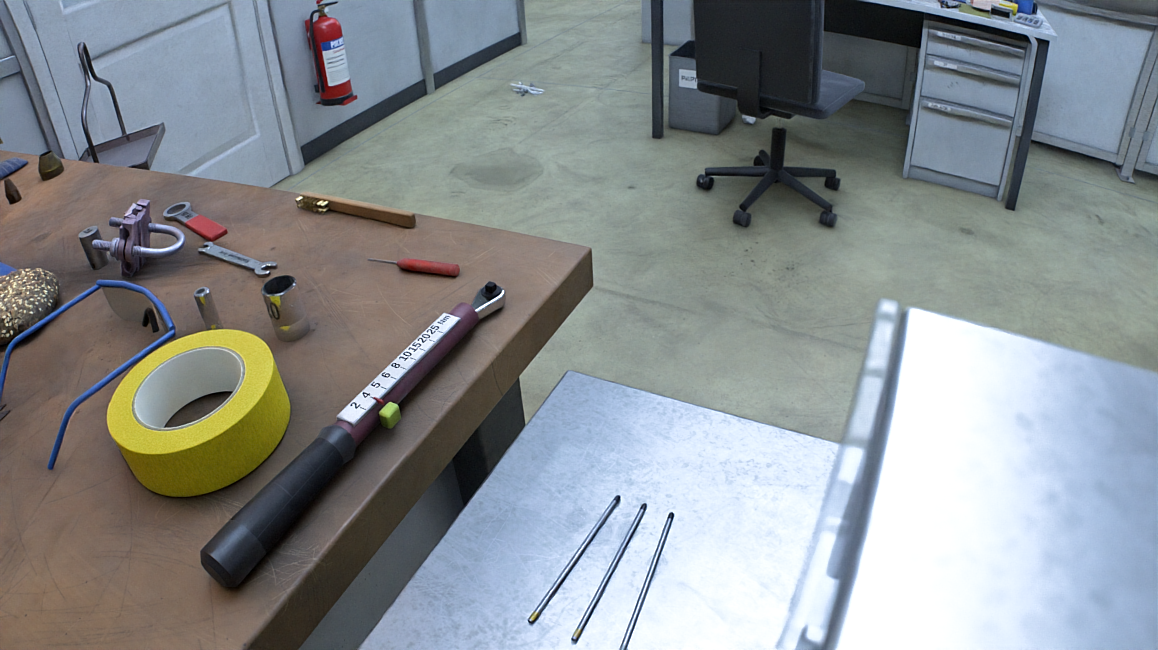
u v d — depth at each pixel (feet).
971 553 0.201
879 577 0.198
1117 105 8.727
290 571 1.163
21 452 1.394
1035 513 0.209
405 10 11.118
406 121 11.232
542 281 1.838
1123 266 7.165
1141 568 0.185
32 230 2.402
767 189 8.701
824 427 5.471
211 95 8.152
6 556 1.153
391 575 2.087
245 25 8.258
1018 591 0.187
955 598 0.189
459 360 1.603
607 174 9.176
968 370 0.268
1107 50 8.370
